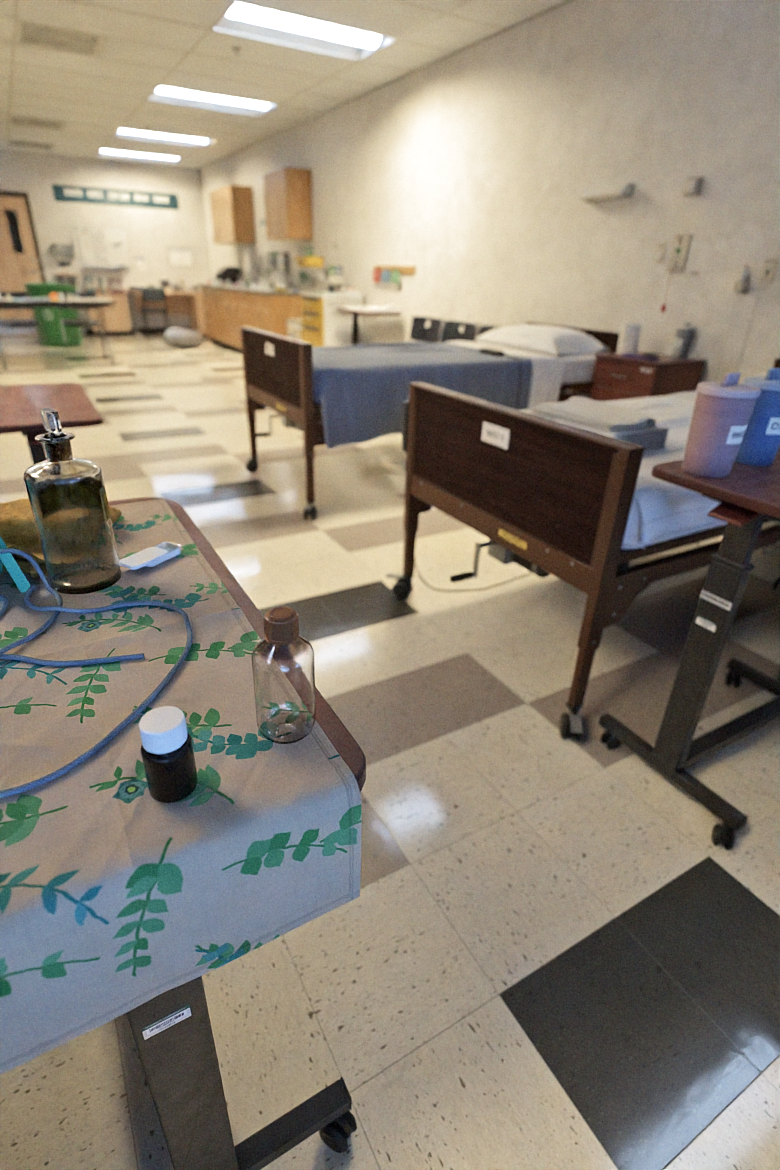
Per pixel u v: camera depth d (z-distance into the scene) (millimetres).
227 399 5875
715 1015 1062
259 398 3390
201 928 441
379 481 3711
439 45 4494
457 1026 1035
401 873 1296
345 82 5447
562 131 3940
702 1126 922
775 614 2355
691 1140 907
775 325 3072
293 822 447
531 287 4448
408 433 2087
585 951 1157
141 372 7197
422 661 2005
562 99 3890
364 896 1246
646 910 1235
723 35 3008
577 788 1525
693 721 1381
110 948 405
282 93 5851
